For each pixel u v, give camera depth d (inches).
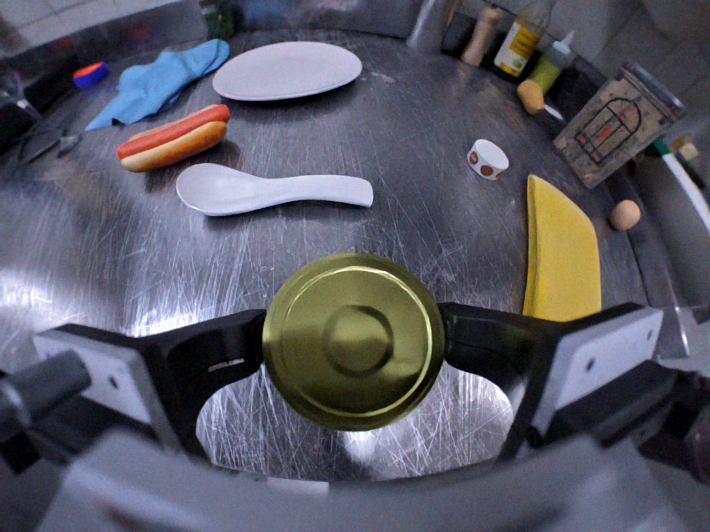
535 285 6.40
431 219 7.36
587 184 9.97
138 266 5.50
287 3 11.13
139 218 6.05
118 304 4.95
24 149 6.31
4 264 4.01
